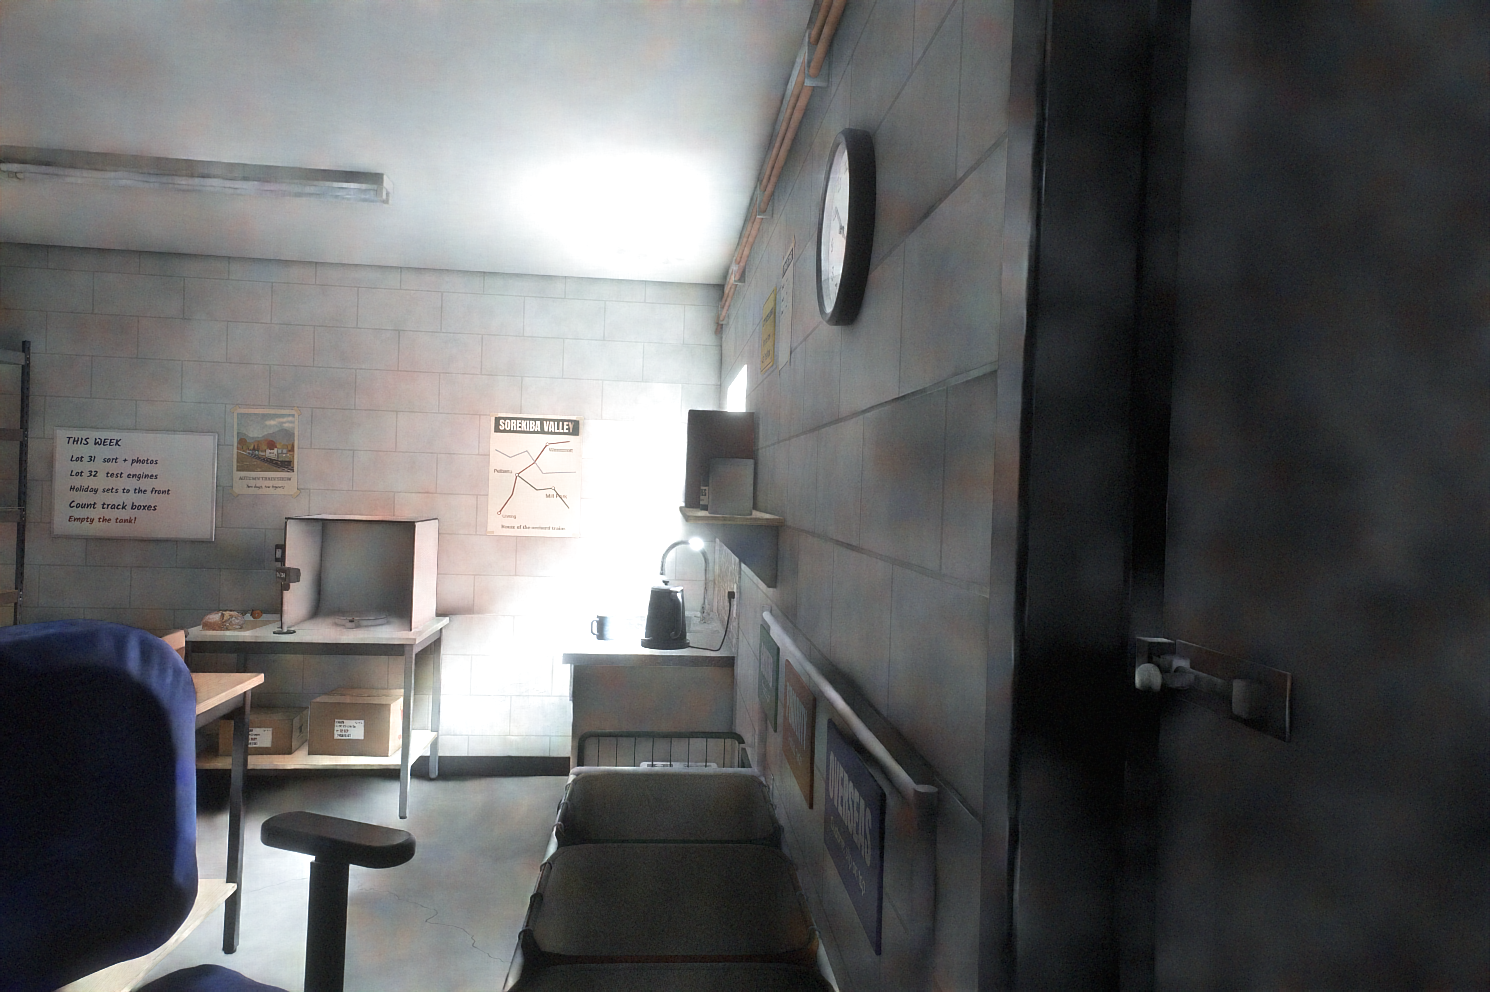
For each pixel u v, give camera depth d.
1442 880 0.498
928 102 1.113
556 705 4.884
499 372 4.847
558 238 4.123
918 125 1.153
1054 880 0.768
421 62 2.437
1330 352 0.588
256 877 3.590
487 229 4.022
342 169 3.315
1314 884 0.589
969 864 0.881
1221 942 0.680
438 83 2.560
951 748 0.943
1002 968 0.773
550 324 4.864
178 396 4.728
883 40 1.366
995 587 0.812
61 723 1.267
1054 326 0.764
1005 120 0.854
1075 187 0.764
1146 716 0.761
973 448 0.906
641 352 4.902
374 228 4.084
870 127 1.431
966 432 0.928
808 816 1.771
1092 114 0.765
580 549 4.887
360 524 4.747
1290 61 0.639
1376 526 0.546
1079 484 0.767
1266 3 0.668
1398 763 0.527
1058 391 0.765
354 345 4.790
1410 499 0.523
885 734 1.209
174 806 1.391
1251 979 0.647
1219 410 0.699
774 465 2.483
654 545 4.916
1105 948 0.772
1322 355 0.595
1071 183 0.764
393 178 3.388
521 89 2.575
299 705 4.786
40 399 4.679
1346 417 0.572
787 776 2.058
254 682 3.005
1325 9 0.608
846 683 1.463
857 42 1.559
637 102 2.629
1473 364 0.488
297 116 2.844
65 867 1.266
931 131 1.095
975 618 0.884
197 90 2.690
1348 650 0.565
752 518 2.232
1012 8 0.849
